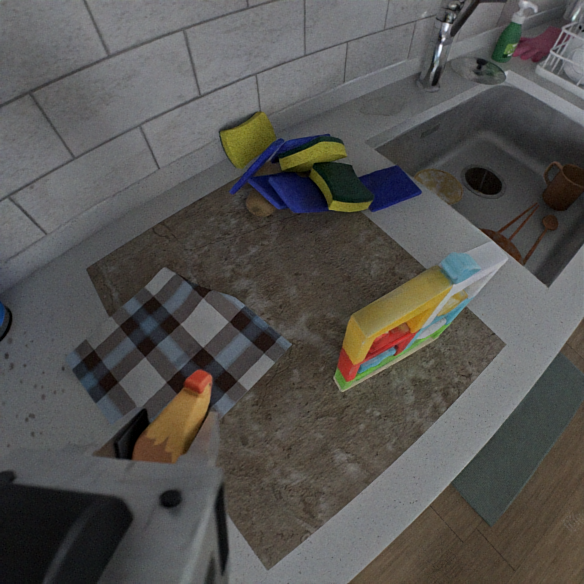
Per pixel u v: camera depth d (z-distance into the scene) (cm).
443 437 35.3
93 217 47.7
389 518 31.4
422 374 38.8
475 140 89.8
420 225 49.7
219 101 48.4
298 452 34.9
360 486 33.0
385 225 49.7
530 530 96.1
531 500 100.7
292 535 30.8
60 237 46.0
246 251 47.6
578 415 113.8
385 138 63.1
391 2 53.2
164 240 48.9
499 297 43.6
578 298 43.3
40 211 41.6
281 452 34.9
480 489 103.2
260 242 48.3
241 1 38.7
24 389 38.0
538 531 95.7
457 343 40.5
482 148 88.7
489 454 108.8
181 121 46.8
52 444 34.9
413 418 36.4
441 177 81.2
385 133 61.8
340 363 32.2
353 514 31.8
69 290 45.1
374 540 30.4
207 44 40.4
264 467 34.1
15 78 29.5
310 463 34.3
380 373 39.0
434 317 27.9
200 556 7.0
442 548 95.3
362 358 27.1
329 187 47.8
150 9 33.1
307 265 46.3
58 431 35.7
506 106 81.6
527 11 82.7
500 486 103.3
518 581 89.0
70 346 41.0
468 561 92.9
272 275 45.7
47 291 45.1
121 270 46.5
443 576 91.2
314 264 46.4
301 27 47.0
